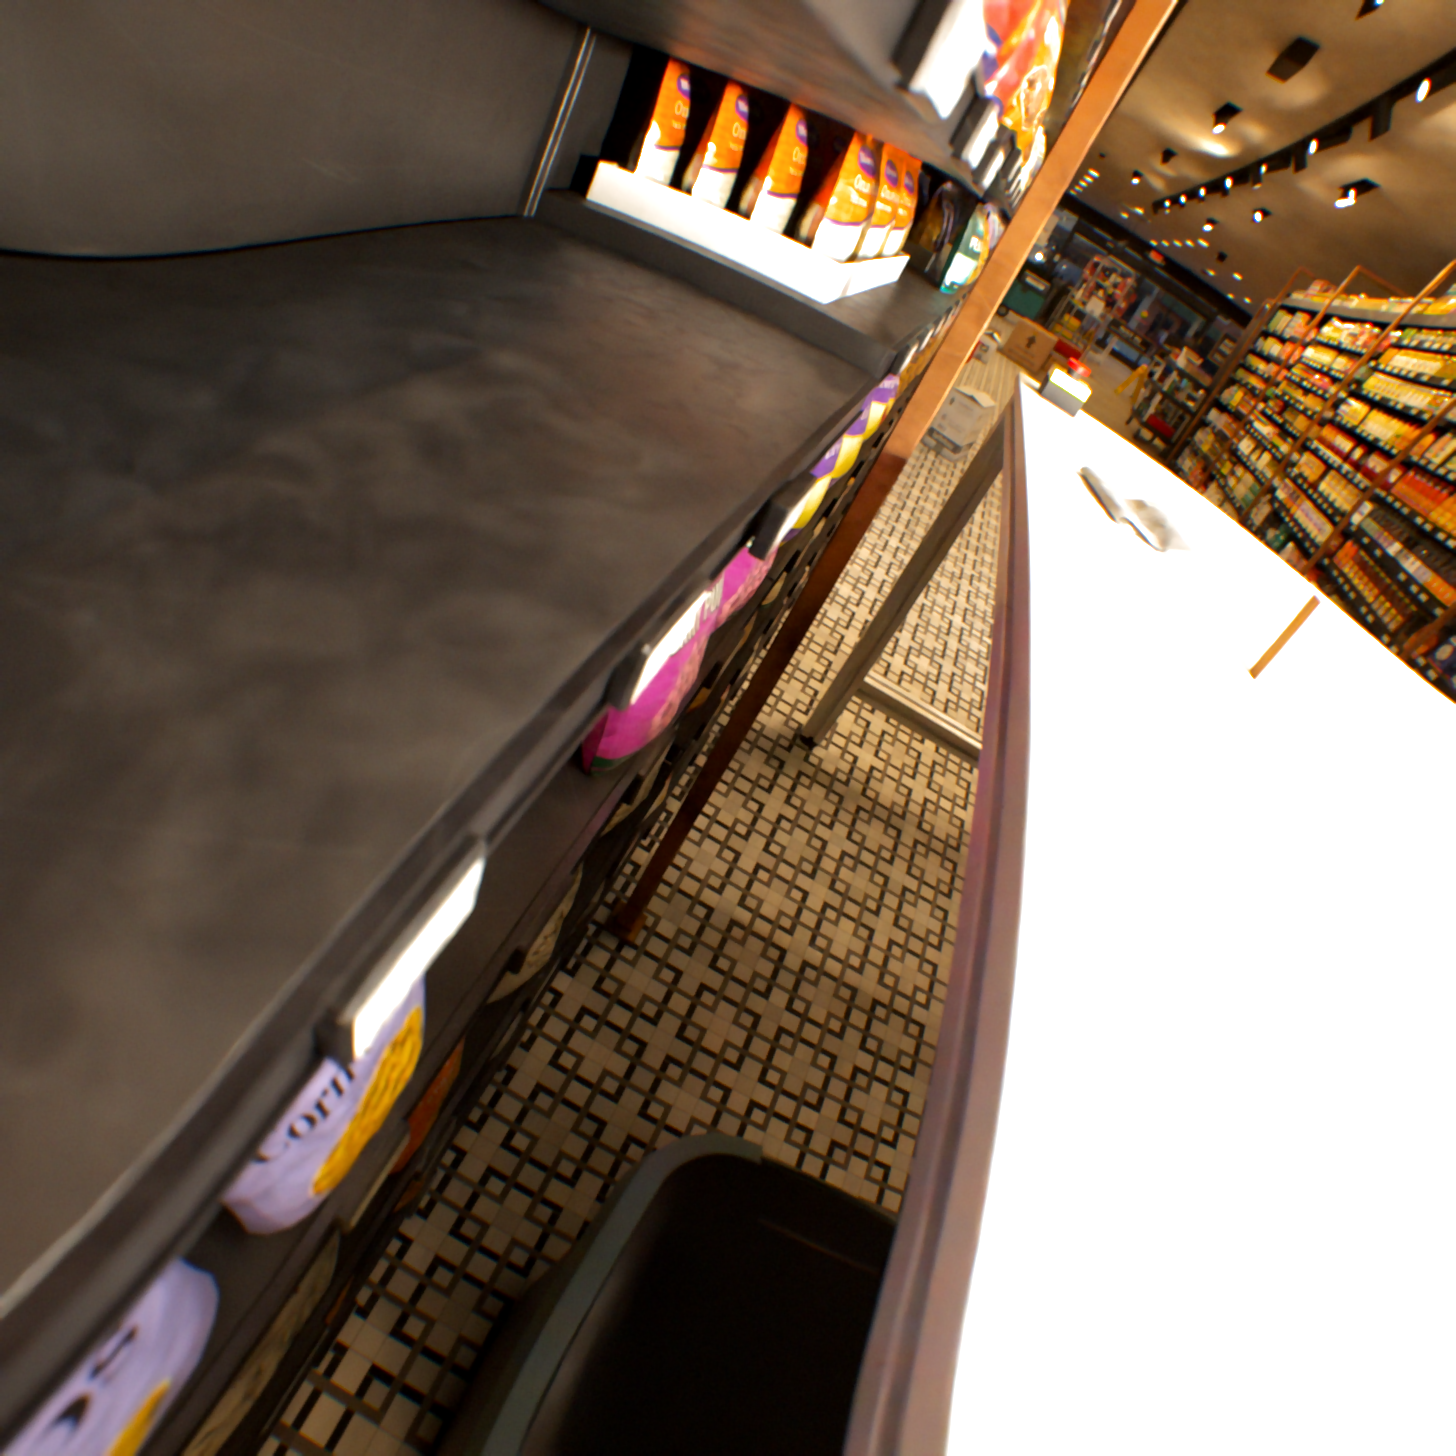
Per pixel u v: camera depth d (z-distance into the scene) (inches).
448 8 18.00
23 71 11.89
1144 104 204.13
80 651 7.34
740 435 18.53
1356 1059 12.73
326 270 17.35
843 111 16.43
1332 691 24.61
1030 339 286.18
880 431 55.72
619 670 12.04
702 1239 17.57
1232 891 15.02
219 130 14.64
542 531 12.55
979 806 17.59
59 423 9.64
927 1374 6.80
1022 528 25.98
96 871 5.94
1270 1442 7.12
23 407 9.56
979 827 16.88
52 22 11.94
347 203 19.53
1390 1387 8.17
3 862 5.57
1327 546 147.63
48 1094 4.68
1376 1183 10.55
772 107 29.52
